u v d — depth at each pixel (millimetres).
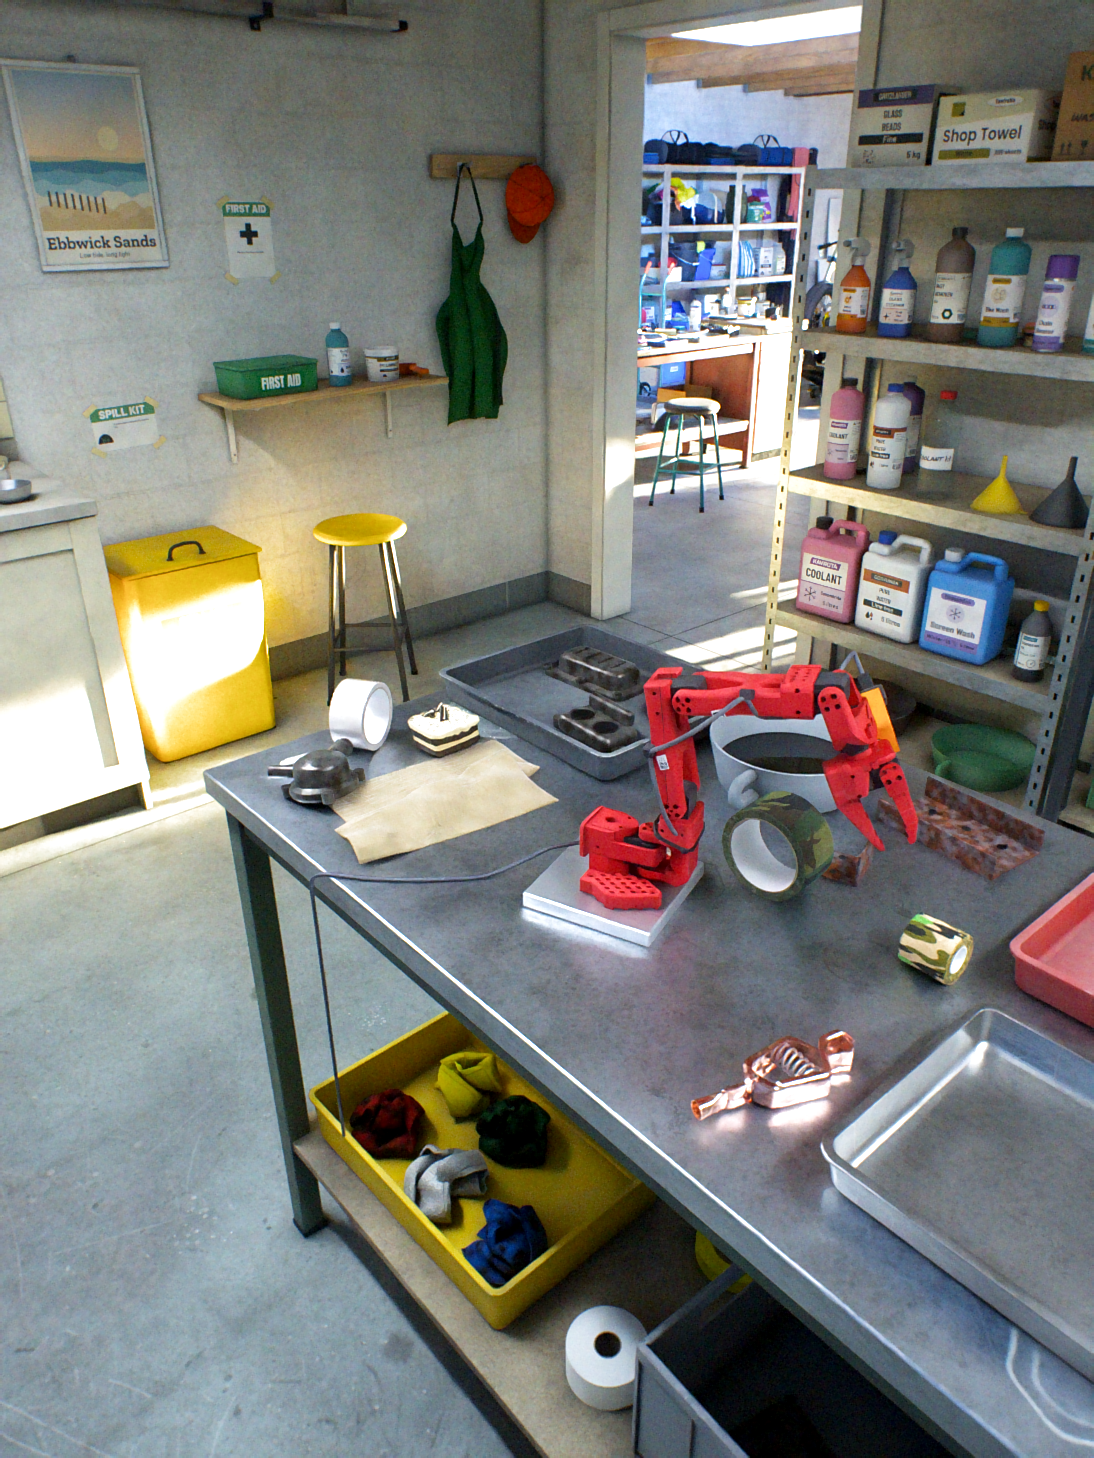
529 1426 1285
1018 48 2561
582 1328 1346
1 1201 1840
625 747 1359
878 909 1121
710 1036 953
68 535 2609
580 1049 939
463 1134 1684
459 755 1435
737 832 1149
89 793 2871
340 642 3799
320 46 3194
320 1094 1664
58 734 2768
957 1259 722
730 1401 1303
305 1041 2186
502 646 4111
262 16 2988
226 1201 1837
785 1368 1339
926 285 2909
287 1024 1585
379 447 3792
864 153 2592
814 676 953
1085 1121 857
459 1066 1734
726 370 6700
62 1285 1697
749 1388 1317
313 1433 1490
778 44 7057
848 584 2969
